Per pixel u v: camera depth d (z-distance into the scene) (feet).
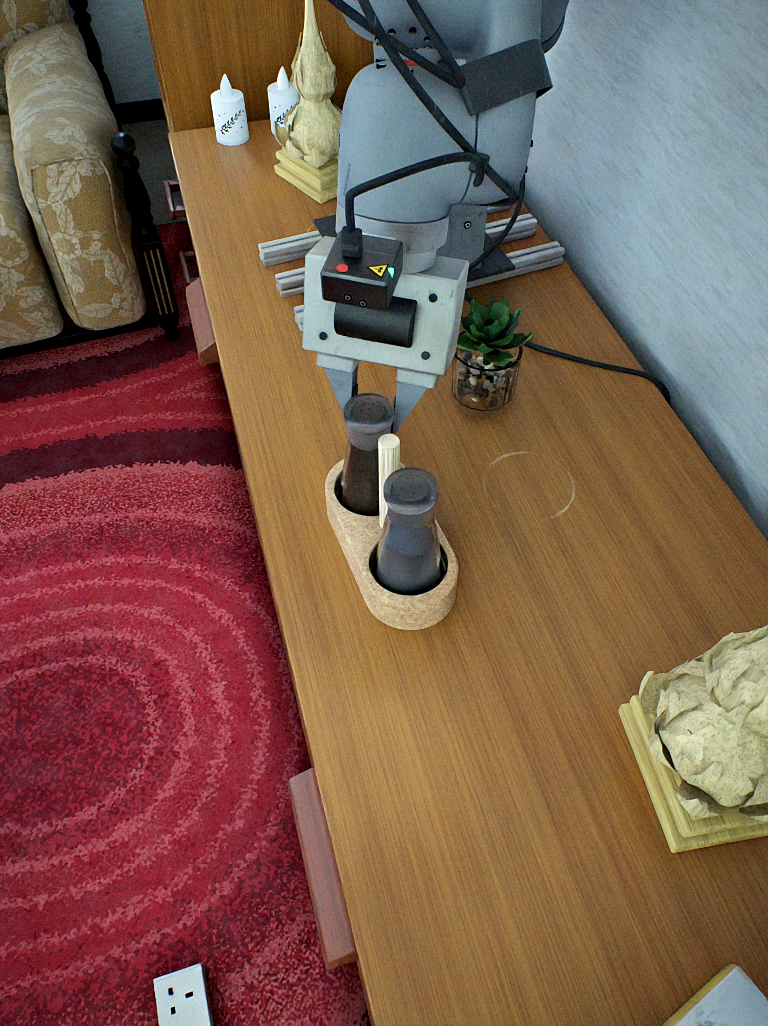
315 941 3.670
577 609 2.175
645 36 2.542
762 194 2.187
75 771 4.168
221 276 3.125
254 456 2.530
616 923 1.692
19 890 3.809
